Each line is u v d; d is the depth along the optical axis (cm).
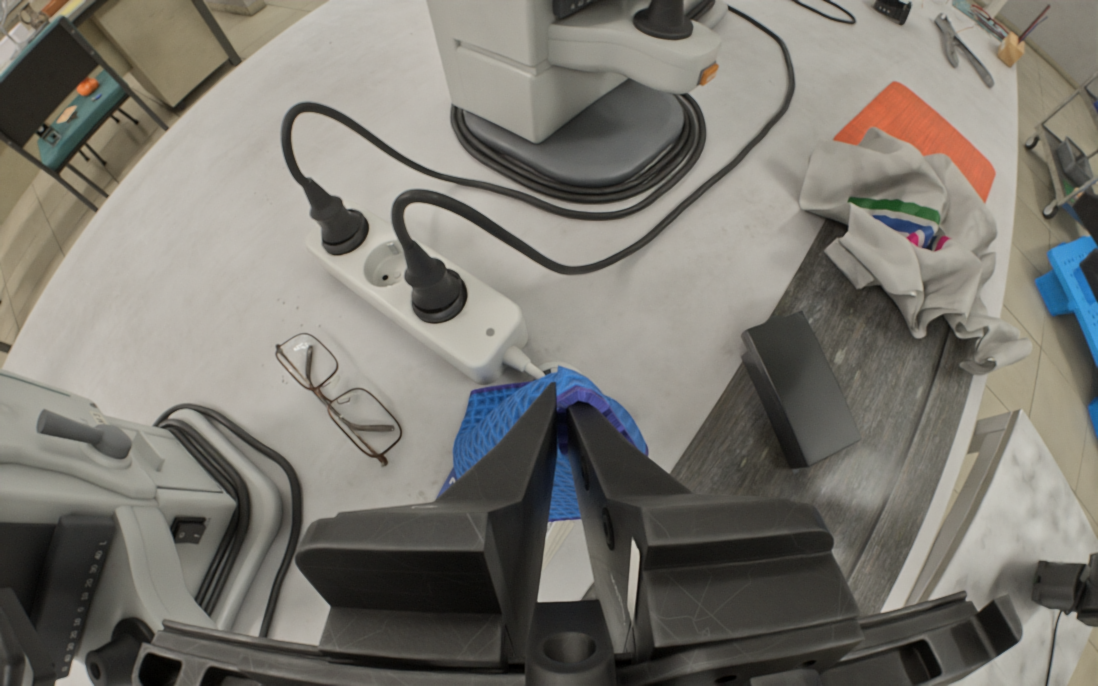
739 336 31.2
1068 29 151.1
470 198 32.6
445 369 29.9
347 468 28.3
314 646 6.0
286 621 26.1
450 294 25.2
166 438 24.4
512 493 7.6
